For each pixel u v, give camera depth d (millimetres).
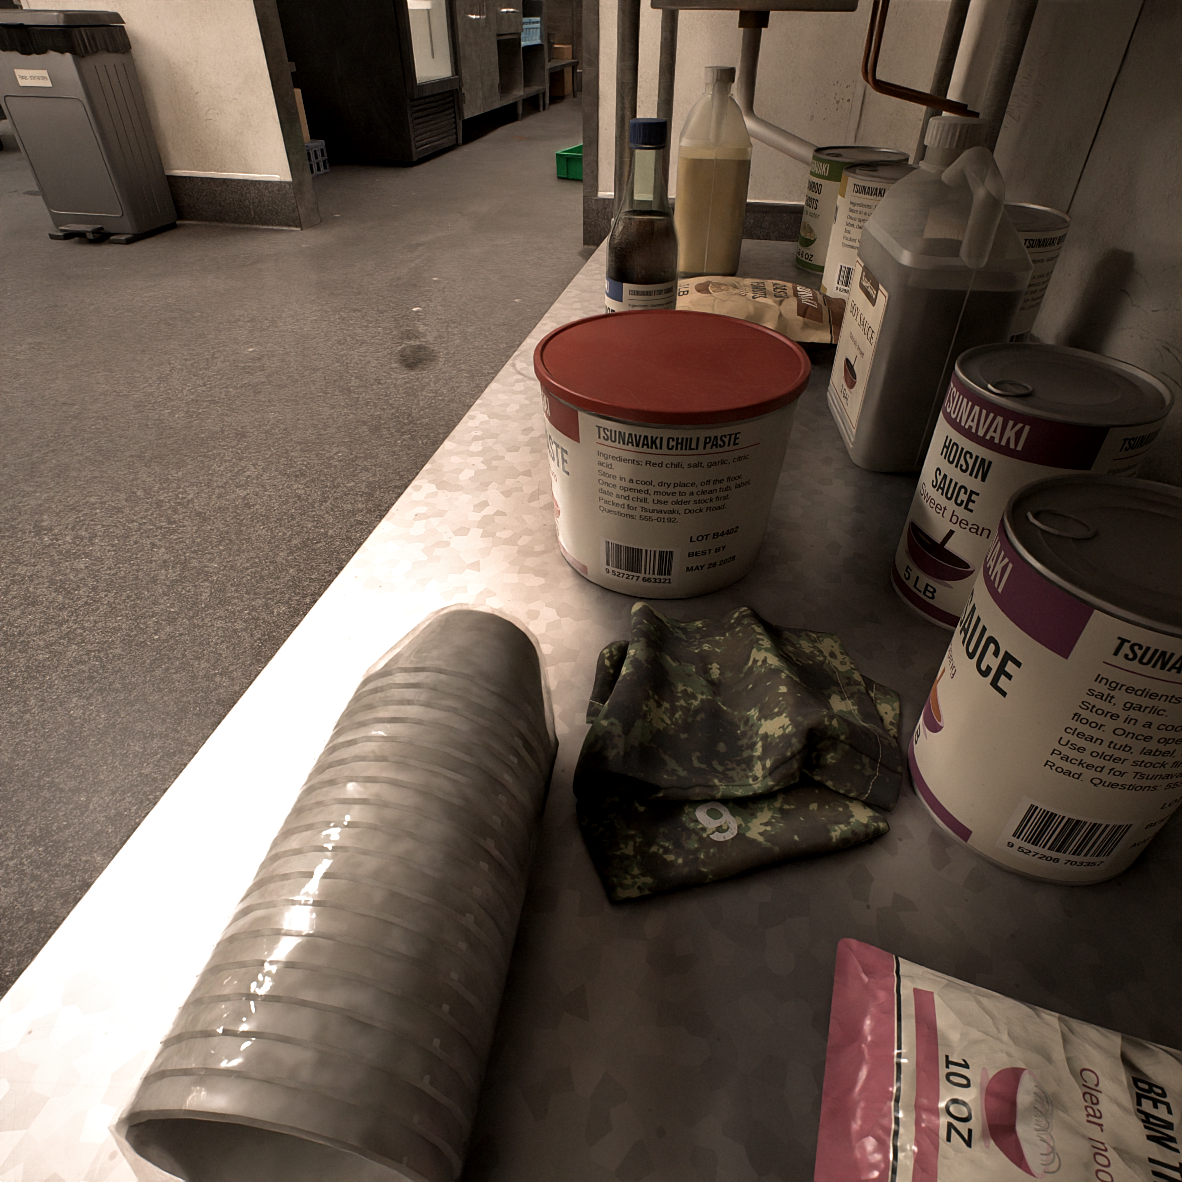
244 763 457
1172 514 366
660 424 484
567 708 496
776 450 536
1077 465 460
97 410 1443
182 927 376
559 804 436
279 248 2396
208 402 1477
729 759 451
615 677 501
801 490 722
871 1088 302
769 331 593
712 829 414
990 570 364
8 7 3636
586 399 490
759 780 433
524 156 3877
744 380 518
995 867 407
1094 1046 302
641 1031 340
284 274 2170
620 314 623
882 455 730
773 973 361
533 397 885
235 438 1357
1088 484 388
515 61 4845
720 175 1168
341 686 509
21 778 763
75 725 819
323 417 1429
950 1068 296
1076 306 1018
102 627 947
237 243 2439
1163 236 822
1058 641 327
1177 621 302
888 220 697
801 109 2105
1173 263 795
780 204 1999
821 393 903
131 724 821
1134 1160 270
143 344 1720
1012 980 360
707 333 592
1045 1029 307
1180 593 316
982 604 370
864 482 735
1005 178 1395
